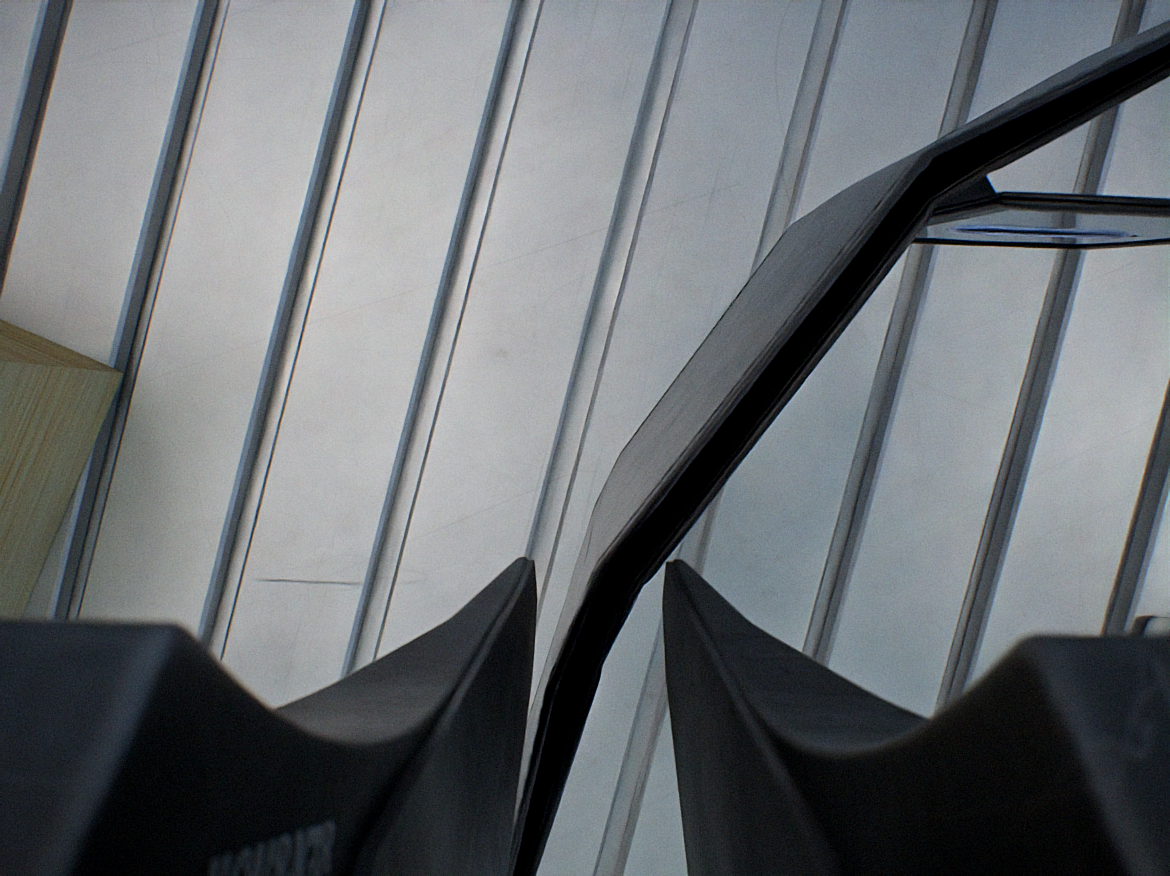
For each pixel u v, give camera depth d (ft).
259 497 1.107
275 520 1.069
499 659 0.338
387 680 0.275
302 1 1.051
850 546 1.108
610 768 1.089
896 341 1.122
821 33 1.107
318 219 1.098
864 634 1.092
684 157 1.068
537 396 1.073
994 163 0.378
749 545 1.085
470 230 1.103
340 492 1.070
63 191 1.050
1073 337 1.088
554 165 1.065
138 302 1.083
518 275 1.068
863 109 1.072
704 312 1.075
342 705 0.249
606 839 1.132
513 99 1.100
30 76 1.051
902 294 1.120
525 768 0.477
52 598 1.066
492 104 1.082
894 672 1.095
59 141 1.048
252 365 1.063
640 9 1.062
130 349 1.097
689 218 1.071
